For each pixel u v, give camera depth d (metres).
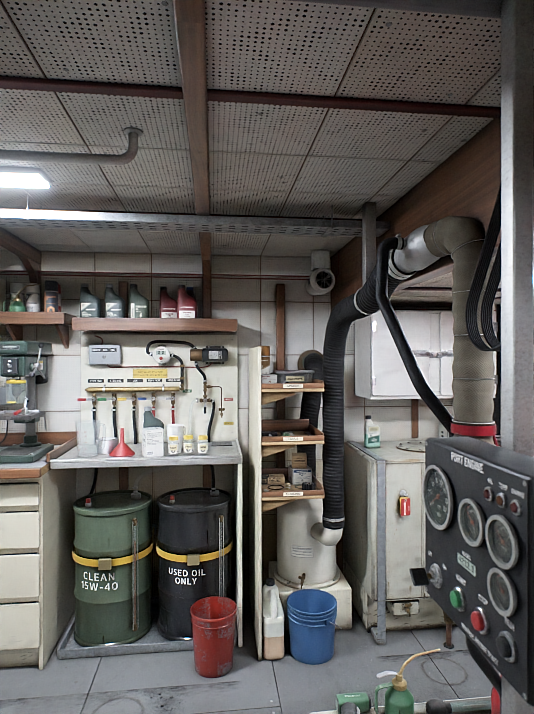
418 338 2.548
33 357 2.298
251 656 2.213
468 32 0.858
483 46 0.897
